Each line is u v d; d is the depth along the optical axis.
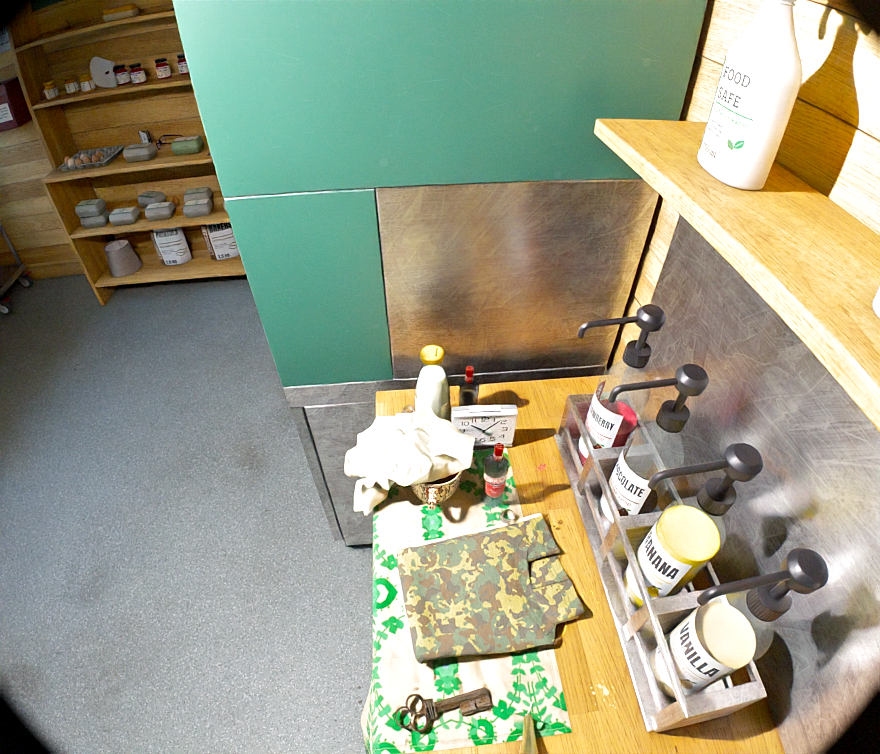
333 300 0.944
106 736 1.216
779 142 0.446
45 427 2.109
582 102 0.729
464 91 0.705
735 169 0.473
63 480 1.895
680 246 0.786
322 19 0.619
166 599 1.552
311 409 1.154
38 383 2.328
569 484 0.868
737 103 0.447
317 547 1.708
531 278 0.952
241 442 2.059
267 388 2.299
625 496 0.708
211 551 1.689
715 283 0.700
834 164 0.484
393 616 0.699
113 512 1.793
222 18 0.602
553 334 1.060
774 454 0.594
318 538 1.734
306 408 1.150
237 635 1.475
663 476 0.480
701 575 0.735
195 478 1.921
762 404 0.614
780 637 0.575
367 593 1.587
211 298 2.861
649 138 0.600
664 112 0.747
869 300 0.336
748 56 0.422
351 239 0.857
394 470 0.809
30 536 1.695
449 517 0.821
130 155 2.323
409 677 0.637
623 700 0.608
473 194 0.821
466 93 0.707
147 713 1.283
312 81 0.674
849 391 0.291
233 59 0.640
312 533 1.748
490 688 0.626
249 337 2.584
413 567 0.727
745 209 0.447
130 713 1.277
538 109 0.732
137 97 2.436
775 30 0.394
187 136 2.405
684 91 0.724
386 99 0.703
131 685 1.339
